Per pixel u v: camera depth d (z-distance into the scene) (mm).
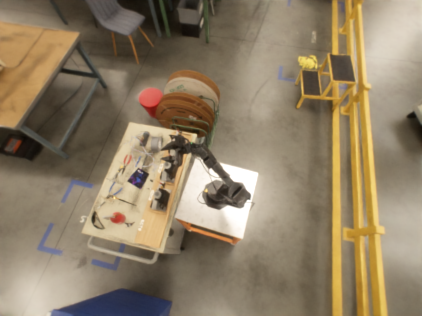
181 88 2228
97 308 1321
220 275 2022
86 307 1296
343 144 2548
